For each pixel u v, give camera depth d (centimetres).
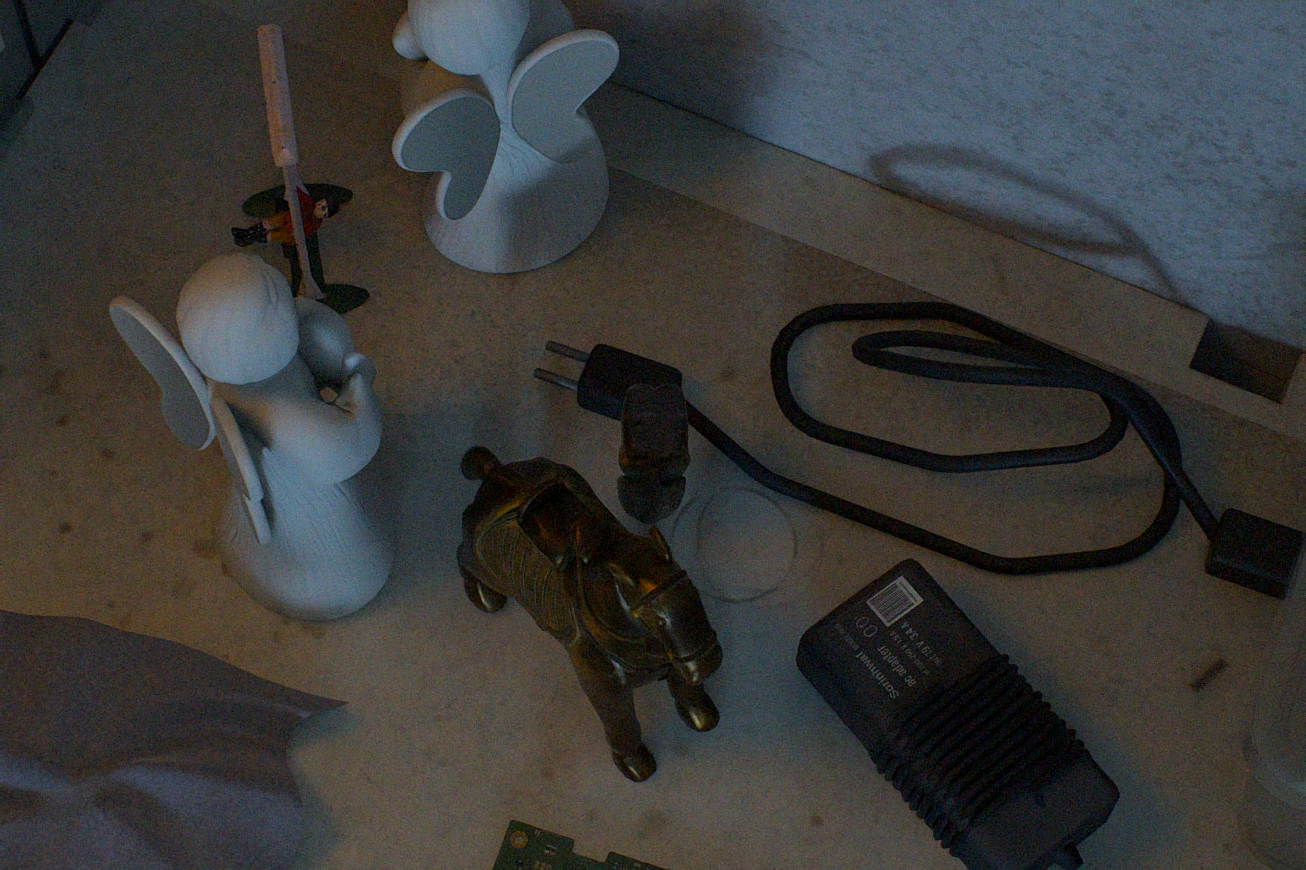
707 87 104.5
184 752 92.1
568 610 88.1
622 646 87.0
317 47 107.2
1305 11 86.1
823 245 103.9
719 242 103.8
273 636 96.2
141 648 93.7
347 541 93.0
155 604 96.6
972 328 102.1
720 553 98.1
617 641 86.9
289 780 91.7
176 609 96.6
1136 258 101.9
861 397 101.1
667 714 95.3
